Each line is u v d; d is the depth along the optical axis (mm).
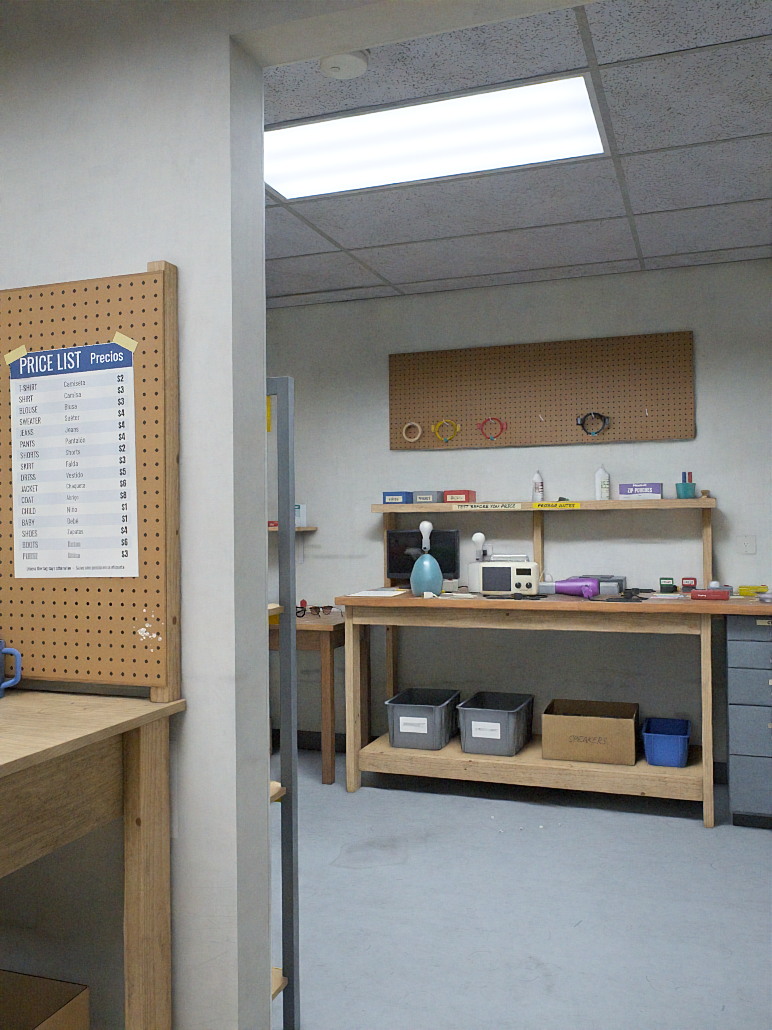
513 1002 2281
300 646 4264
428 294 4643
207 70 1626
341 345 4806
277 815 3760
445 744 4220
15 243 1770
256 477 1684
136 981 1542
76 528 1649
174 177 1647
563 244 3860
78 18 1723
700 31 2184
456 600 3856
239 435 1625
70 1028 1528
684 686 4201
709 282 4178
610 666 4316
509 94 2507
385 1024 2187
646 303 4273
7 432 1708
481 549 4235
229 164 1609
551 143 2836
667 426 4209
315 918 2777
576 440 4352
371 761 4089
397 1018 2213
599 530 4339
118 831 1677
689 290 4208
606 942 2599
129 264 1679
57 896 1723
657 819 3657
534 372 4424
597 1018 2203
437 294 4627
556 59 2311
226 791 1600
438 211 3430
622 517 4303
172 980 1635
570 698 4380
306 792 4076
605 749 3852
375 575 4730
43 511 1675
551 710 4197
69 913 1713
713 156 2940
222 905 1601
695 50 2266
